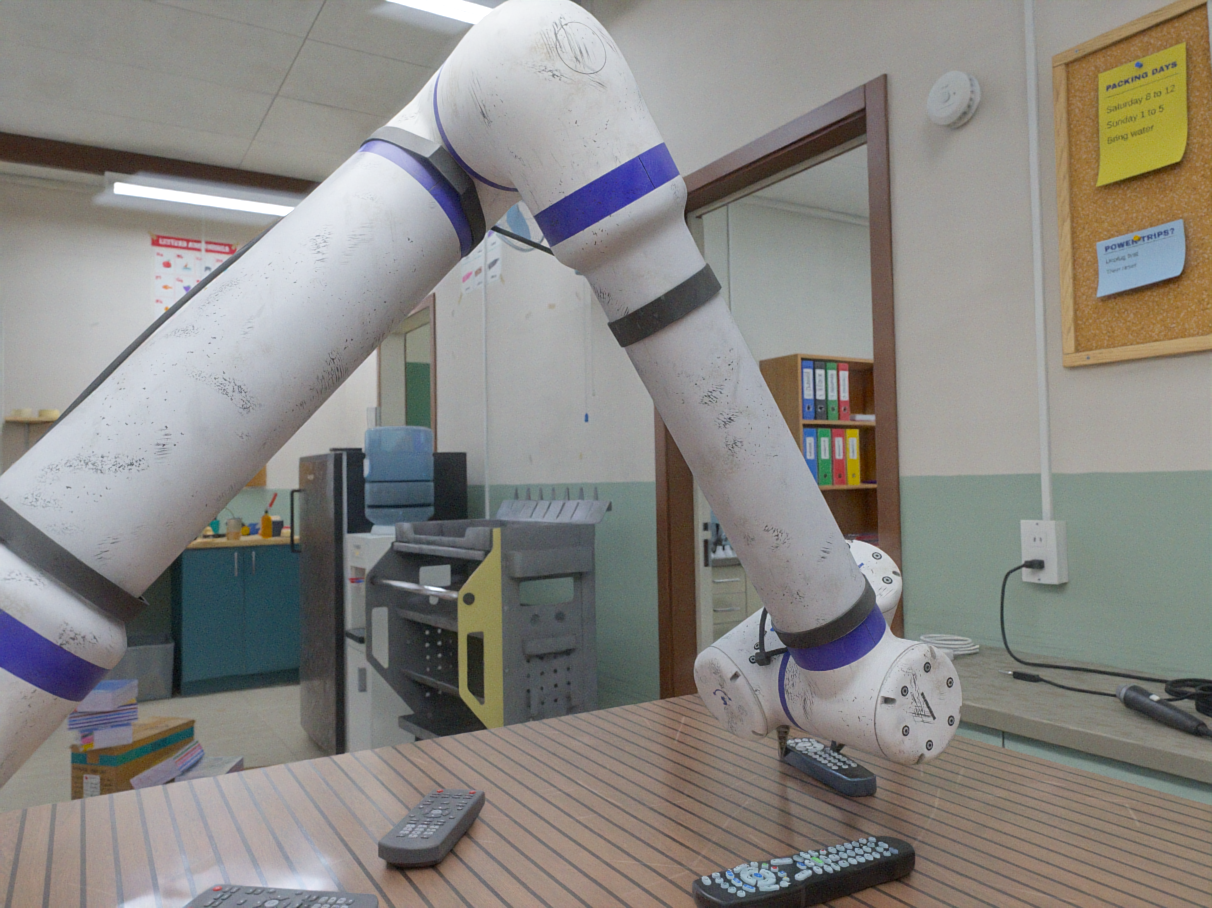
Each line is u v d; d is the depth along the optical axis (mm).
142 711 4623
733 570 4007
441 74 668
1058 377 1707
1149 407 1563
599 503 2722
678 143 2772
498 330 3933
